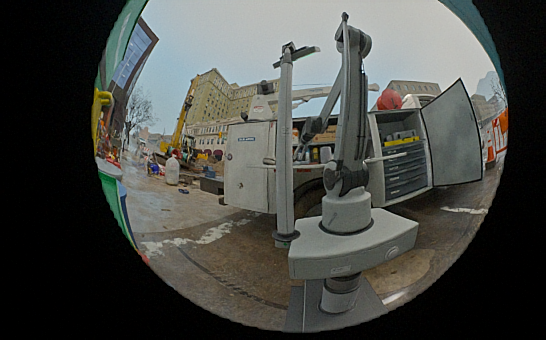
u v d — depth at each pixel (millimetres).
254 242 1046
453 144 625
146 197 787
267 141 1409
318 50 609
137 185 856
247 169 1324
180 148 7231
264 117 1778
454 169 548
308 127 686
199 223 1089
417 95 1510
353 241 214
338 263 161
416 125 1308
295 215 1097
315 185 1543
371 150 1322
